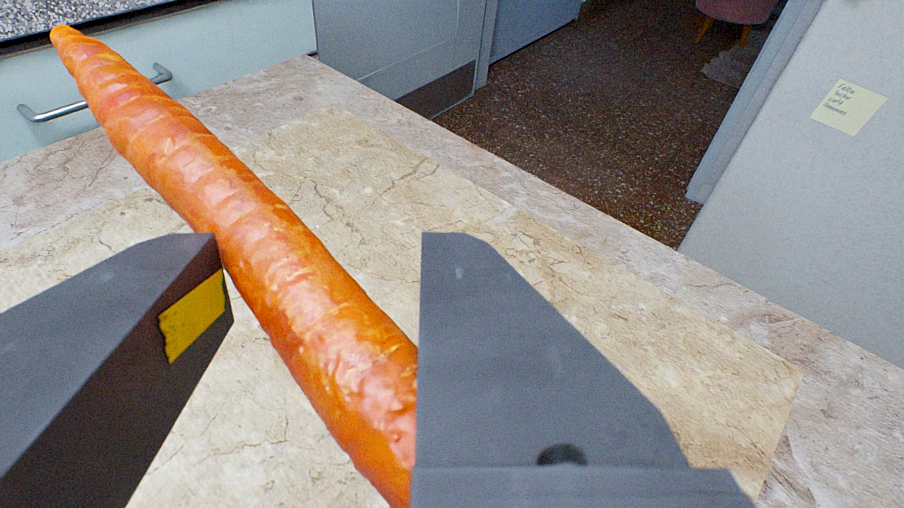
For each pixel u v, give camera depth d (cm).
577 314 45.9
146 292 9.6
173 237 11.7
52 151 55.6
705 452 37.9
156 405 9.4
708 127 224.1
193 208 12.4
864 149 91.1
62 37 14.4
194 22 70.6
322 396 10.7
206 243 11.4
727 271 119.9
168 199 12.8
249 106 65.0
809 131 94.9
